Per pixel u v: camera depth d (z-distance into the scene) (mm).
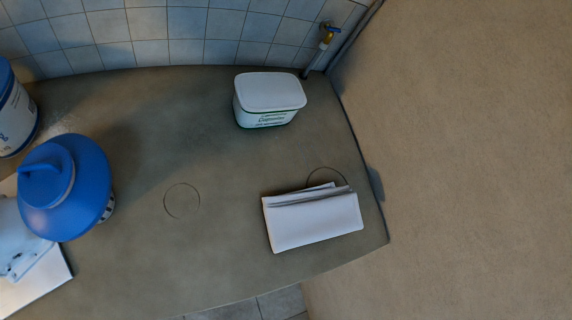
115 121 450
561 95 206
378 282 680
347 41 648
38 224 194
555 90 214
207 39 527
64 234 218
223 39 545
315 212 503
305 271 490
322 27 586
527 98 265
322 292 1051
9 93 235
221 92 595
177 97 539
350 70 706
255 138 579
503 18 266
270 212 487
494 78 316
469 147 391
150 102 504
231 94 605
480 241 371
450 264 439
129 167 429
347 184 633
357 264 781
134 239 380
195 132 522
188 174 478
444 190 456
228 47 578
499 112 320
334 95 764
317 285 1095
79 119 410
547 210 244
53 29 297
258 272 452
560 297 195
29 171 191
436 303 467
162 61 541
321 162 628
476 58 341
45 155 209
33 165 177
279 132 615
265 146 581
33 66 338
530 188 275
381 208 655
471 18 325
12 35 238
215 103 575
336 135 690
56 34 312
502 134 321
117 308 311
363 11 554
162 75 545
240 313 1117
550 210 238
